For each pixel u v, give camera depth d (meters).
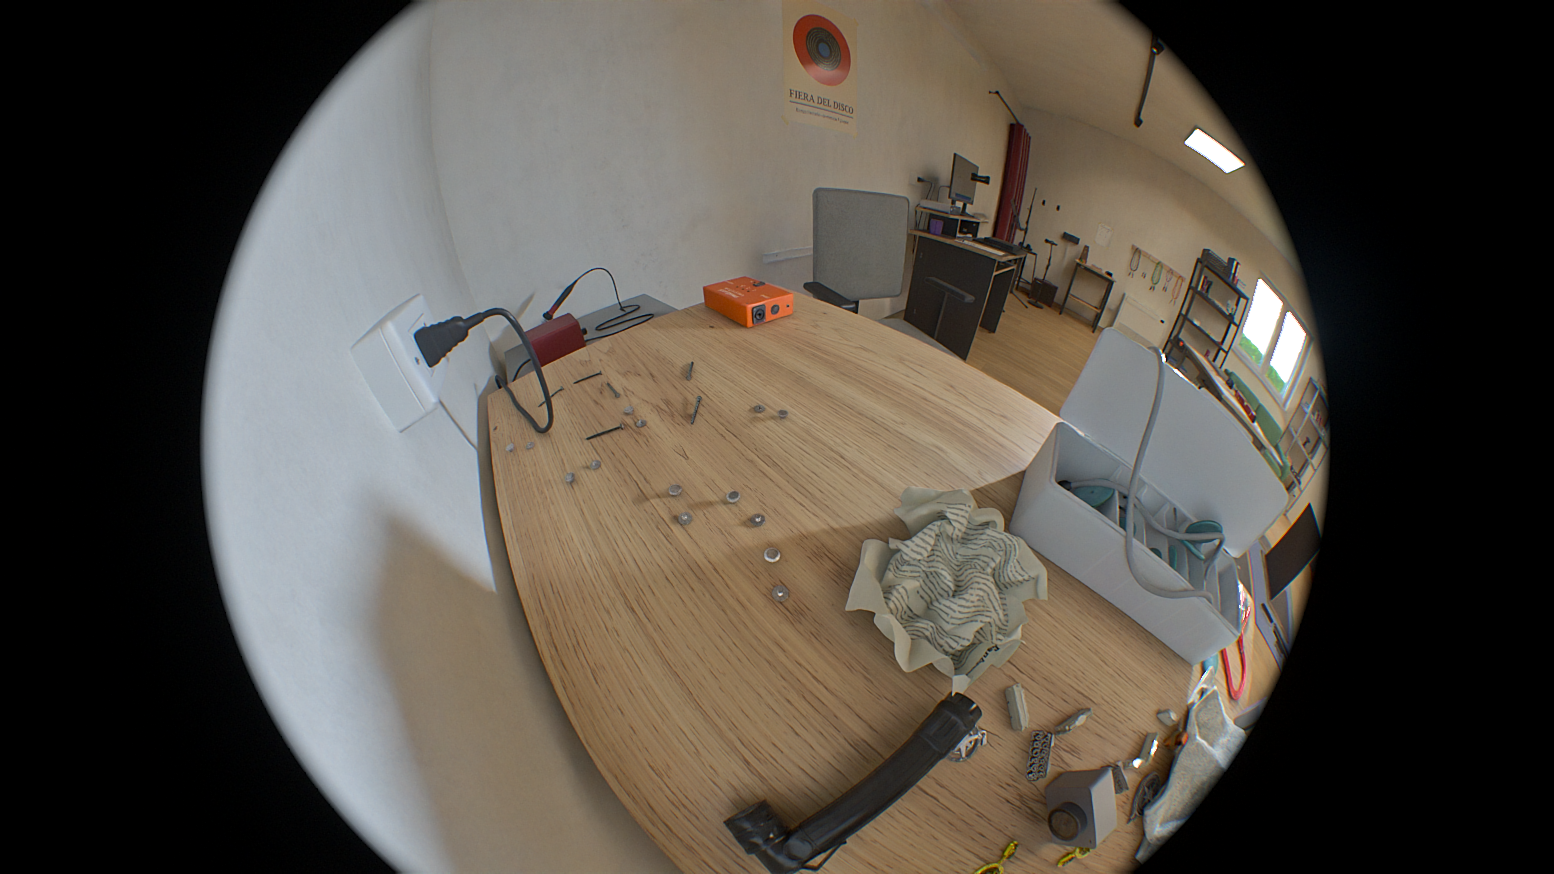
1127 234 1.876
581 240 0.784
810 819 0.095
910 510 0.231
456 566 0.167
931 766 0.105
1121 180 1.515
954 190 1.494
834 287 1.111
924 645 0.170
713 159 0.877
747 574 0.227
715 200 0.987
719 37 0.539
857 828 0.085
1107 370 0.183
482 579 0.196
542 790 0.085
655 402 0.378
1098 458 0.218
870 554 0.214
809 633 0.195
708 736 0.146
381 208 0.129
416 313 0.165
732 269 1.217
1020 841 0.056
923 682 0.163
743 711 0.158
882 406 0.364
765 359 0.442
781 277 1.408
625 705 0.156
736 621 0.202
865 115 1.079
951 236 1.654
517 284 0.723
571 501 0.273
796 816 0.108
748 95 0.764
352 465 0.087
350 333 0.099
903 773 0.103
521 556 0.229
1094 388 0.200
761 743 0.143
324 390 0.069
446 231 0.447
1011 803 0.083
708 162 0.874
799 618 0.203
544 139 0.517
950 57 1.000
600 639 0.187
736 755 0.138
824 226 0.954
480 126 0.366
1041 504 0.199
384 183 0.122
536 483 0.288
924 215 1.869
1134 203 1.547
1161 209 1.242
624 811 0.122
